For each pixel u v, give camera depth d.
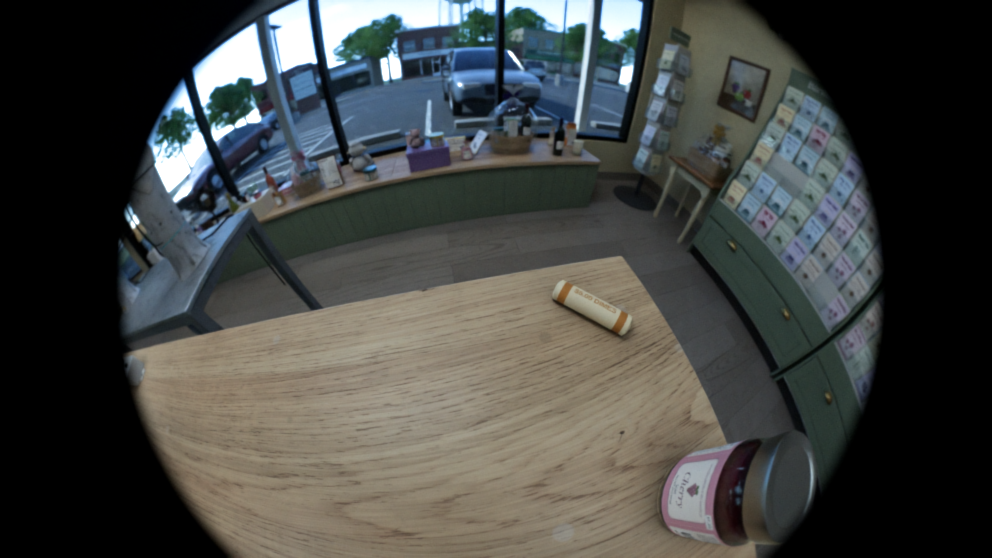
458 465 0.135
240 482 0.090
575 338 0.197
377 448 0.138
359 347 0.188
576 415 0.157
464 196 1.661
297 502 0.098
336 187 1.387
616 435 0.146
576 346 0.193
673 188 2.038
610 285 0.234
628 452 0.137
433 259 1.556
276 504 0.091
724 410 0.888
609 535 0.099
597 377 0.175
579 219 1.864
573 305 0.204
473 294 0.225
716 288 1.434
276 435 0.128
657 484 0.118
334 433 0.140
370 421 0.150
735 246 1.185
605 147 2.072
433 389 0.169
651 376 0.173
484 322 0.207
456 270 1.495
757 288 1.061
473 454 0.141
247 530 0.062
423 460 0.136
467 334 0.199
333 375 0.169
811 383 0.616
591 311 0.197
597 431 0.149
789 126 0.599
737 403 0.897
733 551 0.059
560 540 0.101
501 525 0.109
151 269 0.362
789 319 0.818
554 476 0.131
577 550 0.095
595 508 0.114
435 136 1.331
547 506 0.117
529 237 1.701
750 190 1.028
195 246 0.336
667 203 2.173
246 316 1.218
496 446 0.145
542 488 0.126
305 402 0.151
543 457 0.139
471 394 0.168
